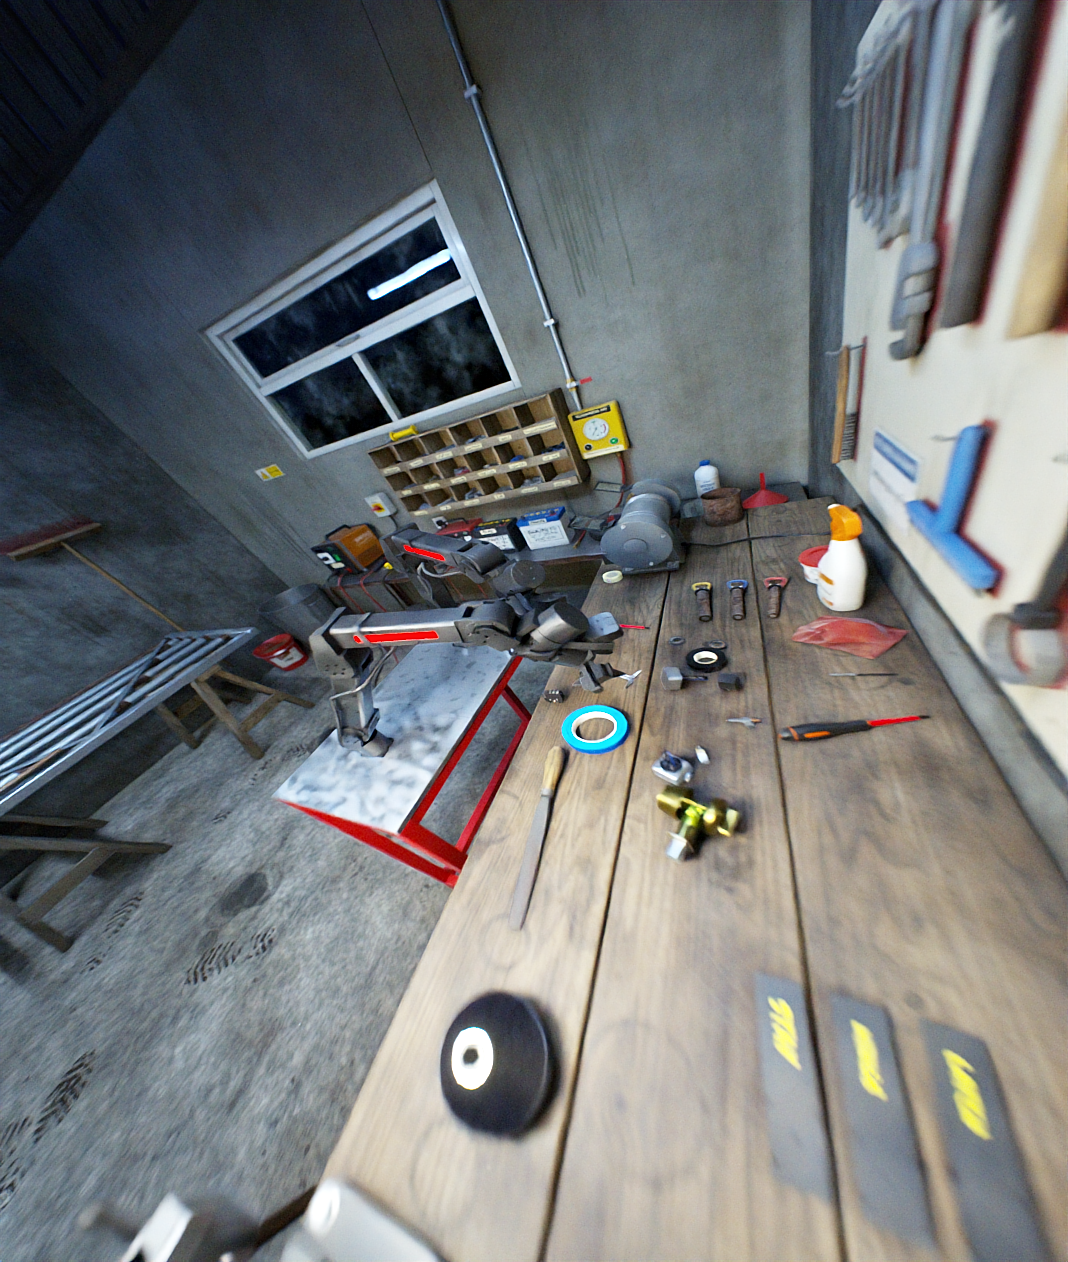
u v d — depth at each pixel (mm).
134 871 1933
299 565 3293
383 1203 389
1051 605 363
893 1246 303
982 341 441
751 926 480
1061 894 428
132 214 1727
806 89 1076
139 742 2626
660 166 1241
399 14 1162
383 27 1187
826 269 1114
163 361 2221
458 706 947
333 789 841
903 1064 368
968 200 385
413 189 1452
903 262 525
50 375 2441
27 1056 1370
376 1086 459
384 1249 355
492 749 1911
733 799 609
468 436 2010
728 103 1125
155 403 2453
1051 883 437
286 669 3246
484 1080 401
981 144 361
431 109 1280
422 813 767
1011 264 385
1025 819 488
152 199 1667
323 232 1593
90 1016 1420
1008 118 346
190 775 2454
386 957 1300
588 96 1180
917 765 573
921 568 662
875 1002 404
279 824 1911
